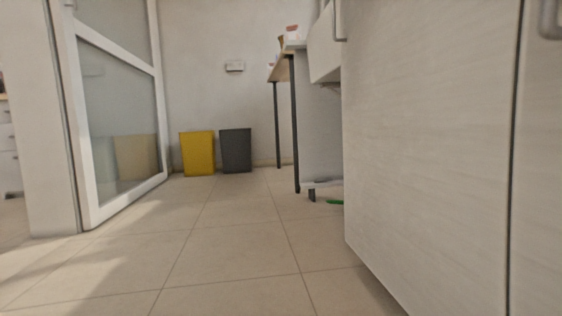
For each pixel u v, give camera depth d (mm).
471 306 317
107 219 1251
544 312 242
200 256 841
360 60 564
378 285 646
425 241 390
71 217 1078
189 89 2437
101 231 1102
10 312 637
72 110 1046
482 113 283
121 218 1254
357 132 605
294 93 1466
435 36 343
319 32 1018
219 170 2499
